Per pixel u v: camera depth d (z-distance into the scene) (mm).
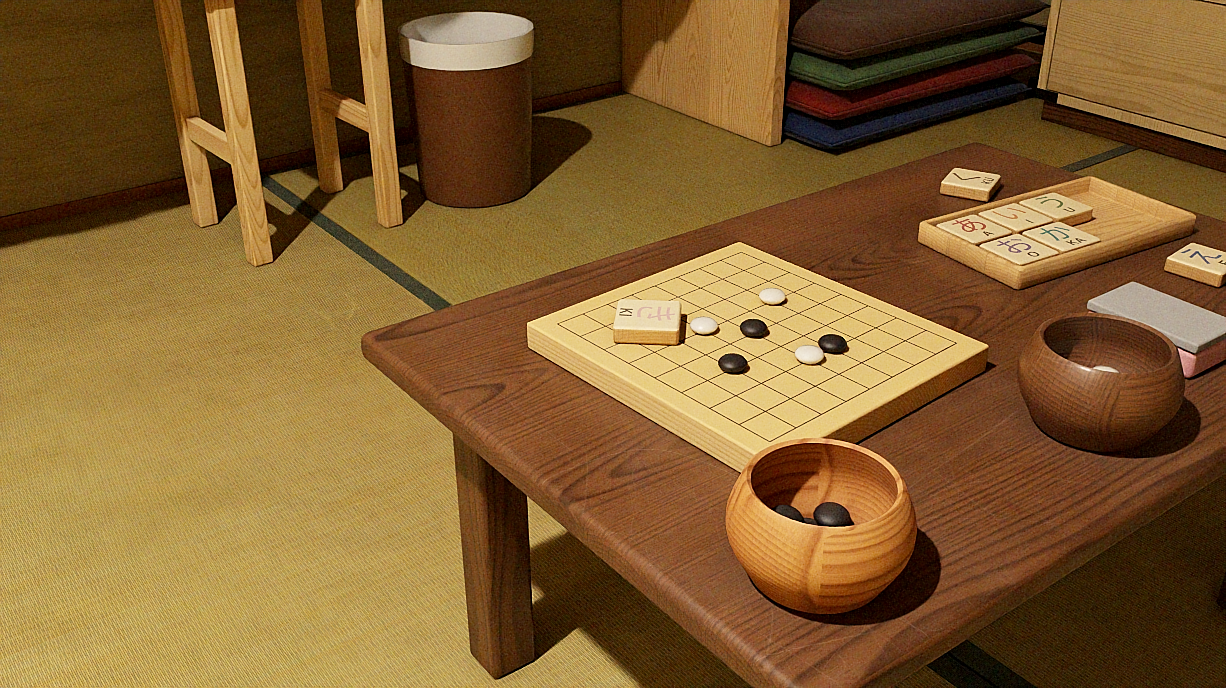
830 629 643
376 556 1226
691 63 2418
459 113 1955
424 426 1441
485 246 1905
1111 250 1044
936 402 846
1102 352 842
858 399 808
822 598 631
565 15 2475
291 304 1730
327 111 2019
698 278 975
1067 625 1128
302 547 1239
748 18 2249
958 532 716
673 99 2498
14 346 1624
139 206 2063
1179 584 1179
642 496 750
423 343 928
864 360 855
